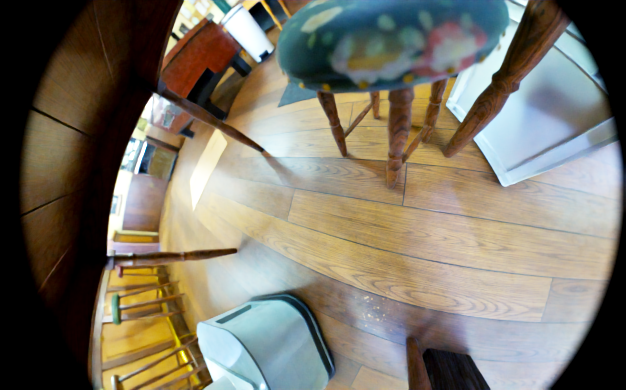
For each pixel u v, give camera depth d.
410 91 0.125
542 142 0.120
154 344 0.542
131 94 0.213
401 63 0.076
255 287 0.601
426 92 0.446
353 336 0.365
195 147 1.760
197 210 1.136
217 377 0.223
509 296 0.186
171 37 1.641
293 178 0.642
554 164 0.103
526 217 0.213
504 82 0.103
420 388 0.122
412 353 0.226
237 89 1.491
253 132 0.926
